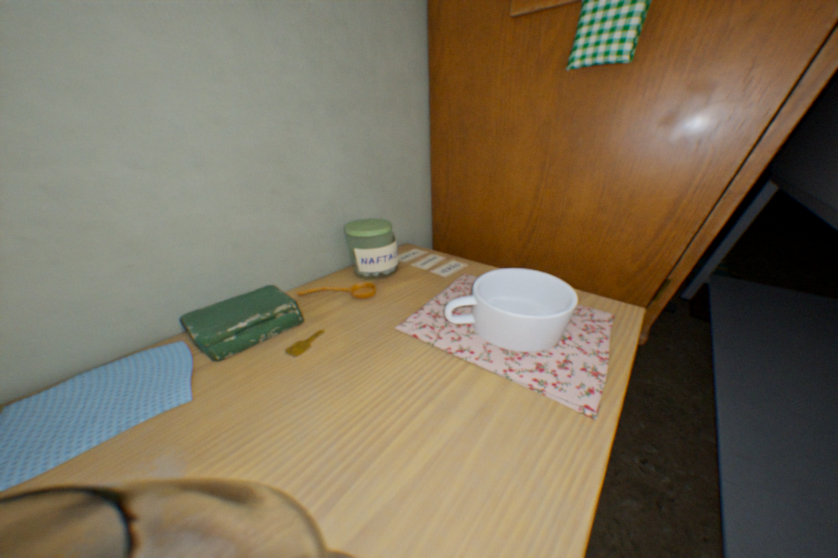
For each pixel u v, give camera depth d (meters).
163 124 0.285
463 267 0.534
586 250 0.510
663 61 0.335
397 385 0.287
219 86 0.306
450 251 0.722
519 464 0.218
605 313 0.394
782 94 0.297
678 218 0.405
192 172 0.318
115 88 0.254
